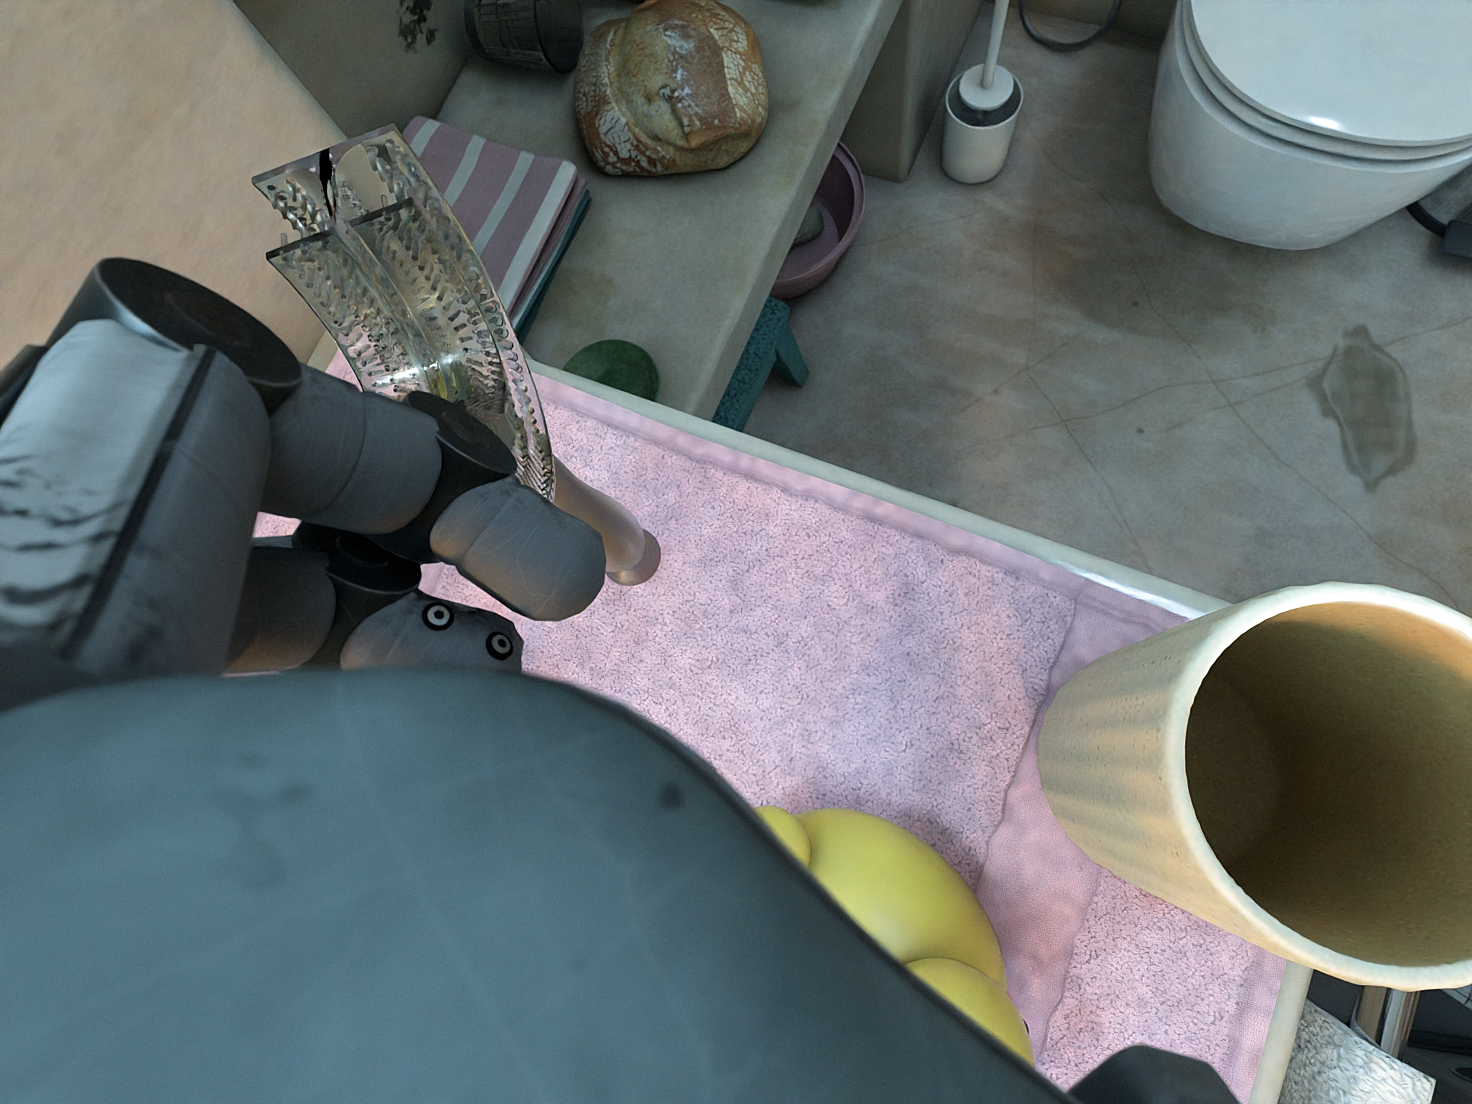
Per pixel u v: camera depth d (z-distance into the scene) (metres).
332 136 0.297
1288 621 0.169
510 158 0.790
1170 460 1.136
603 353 0.762
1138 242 1.222
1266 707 0.227
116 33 0.222
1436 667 0.156
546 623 0.280
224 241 0.272
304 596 0.083
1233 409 1.142
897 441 1.195
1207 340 1.171
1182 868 0.148
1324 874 0.188
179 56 0.238
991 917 0.240
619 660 0.273
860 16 0.840
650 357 0.745
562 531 0.094
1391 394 1.118
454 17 0.864
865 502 0.276
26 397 0.053
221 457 0.054
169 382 0.057
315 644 0.086
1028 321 1.214
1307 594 0.148
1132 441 1.149
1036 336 1.207
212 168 0.259
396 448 0.081
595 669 0.274
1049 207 1.255
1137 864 0.177
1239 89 0.771
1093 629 0.256
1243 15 0.779
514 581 0.093
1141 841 0.163
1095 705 0.192
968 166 1.242
